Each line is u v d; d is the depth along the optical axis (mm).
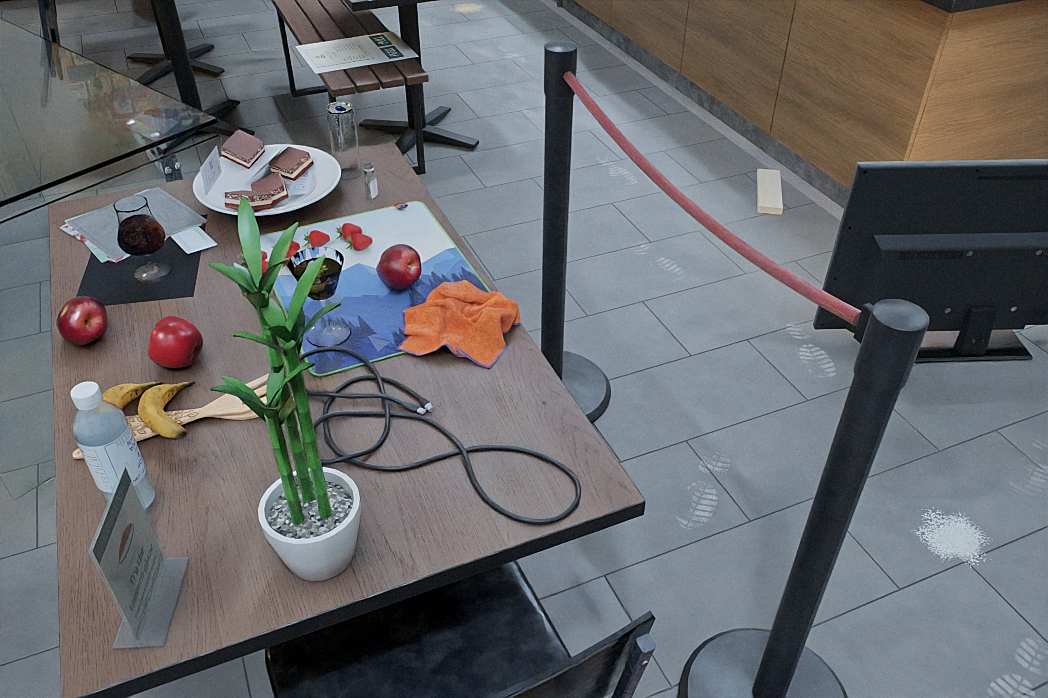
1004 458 2328
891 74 2901
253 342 1486
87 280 1625
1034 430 2410
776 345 2693
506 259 3057
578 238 3165
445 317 1517
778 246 3129
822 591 1494
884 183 2331
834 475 1317
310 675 1343
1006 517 2172
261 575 1119
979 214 2405
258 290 891
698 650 1862
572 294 2897
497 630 1405
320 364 1438
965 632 1921
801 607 1517
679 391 2528
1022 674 1844
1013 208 2397
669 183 1605
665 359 2639
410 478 1249
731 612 1958
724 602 1978
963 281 2517
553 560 2066
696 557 2074
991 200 2378
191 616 1072
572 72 1897
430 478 1249
